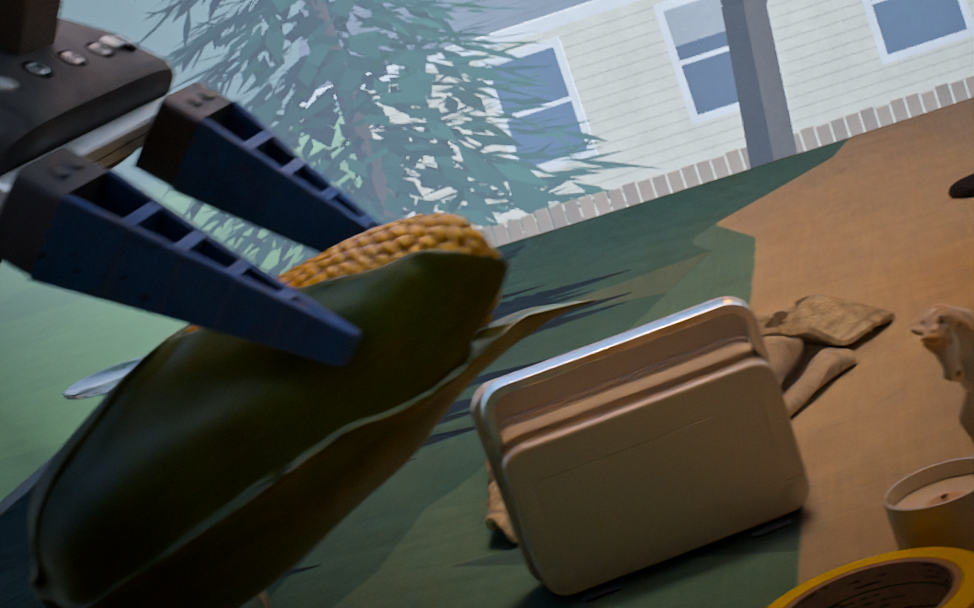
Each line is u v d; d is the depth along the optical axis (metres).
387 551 1.258
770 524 1.071
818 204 1.897
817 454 1.171
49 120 0.457
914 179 1.857
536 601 1.079
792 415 1.266
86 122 0.488
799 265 1.675
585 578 1.054
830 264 1.640
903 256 1.580
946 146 1.958
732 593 0.995
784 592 0.973
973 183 1.712
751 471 1.061
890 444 1.142
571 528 1.048
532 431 1.053
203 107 0.533
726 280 1.713
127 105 0.518
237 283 0.442
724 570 1.032
